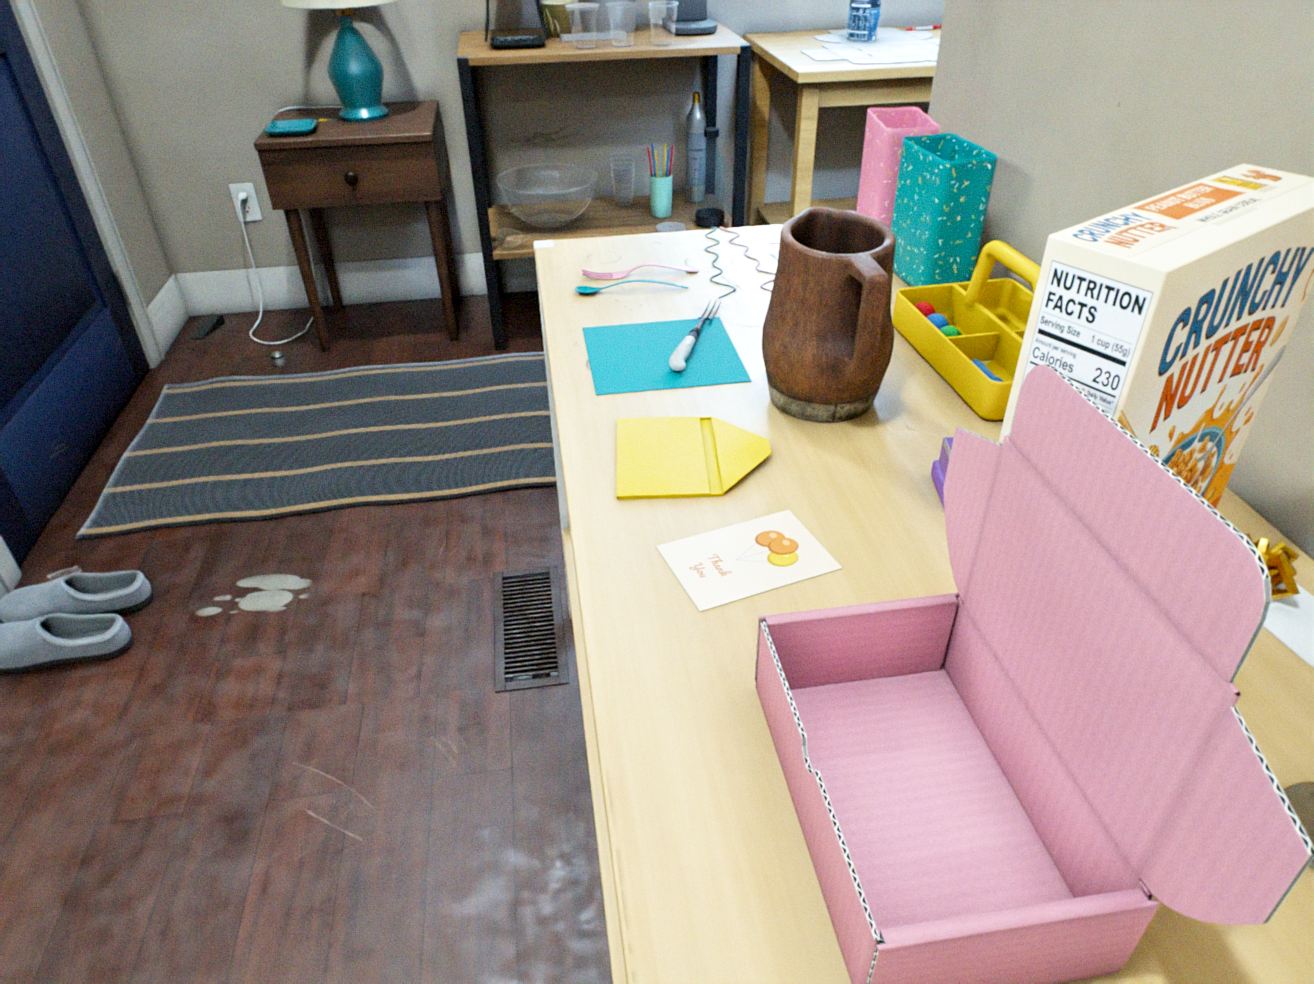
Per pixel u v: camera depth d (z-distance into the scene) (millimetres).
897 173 1206
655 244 1320
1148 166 885
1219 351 510
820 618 578
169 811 1407
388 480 2133
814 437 880
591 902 1273
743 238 1335
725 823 532
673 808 541
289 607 1786
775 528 760
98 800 1426
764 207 2943
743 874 505
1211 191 515
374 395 2475
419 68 2637
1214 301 472
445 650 1682
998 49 1133
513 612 1769
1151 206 496
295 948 1227
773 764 565
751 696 611
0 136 1993
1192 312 462
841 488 809
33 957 1223
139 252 2637
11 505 1888
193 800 1423
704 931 479
